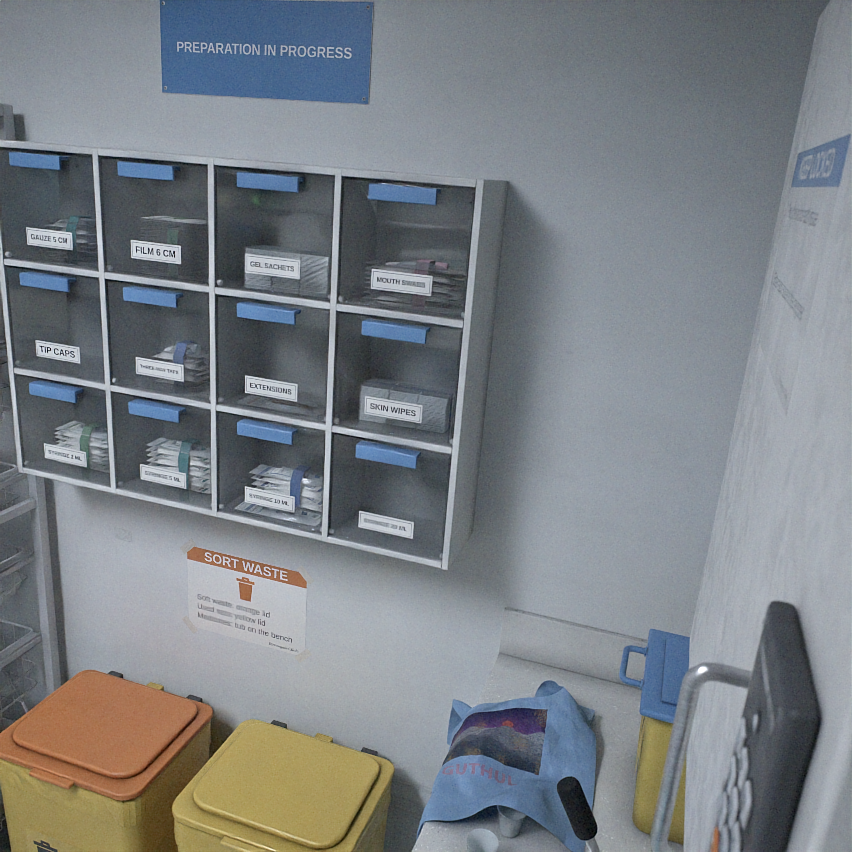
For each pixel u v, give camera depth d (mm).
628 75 1222
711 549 812
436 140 1343
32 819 1654
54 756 1601
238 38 1401
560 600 1508
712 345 1293
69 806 1595
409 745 1721
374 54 1337
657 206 1261
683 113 1213
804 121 656
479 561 1541
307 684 1766
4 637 2047
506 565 1524
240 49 1406
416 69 1321
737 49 1167
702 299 1278
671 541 1406
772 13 1141
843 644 266
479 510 1510
